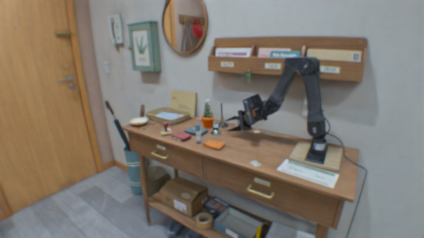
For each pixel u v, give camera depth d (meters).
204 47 1.316
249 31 1.130
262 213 1.437
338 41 0.905
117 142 2.264
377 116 0.909
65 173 1.985
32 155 1.714
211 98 1.398
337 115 1.007
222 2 1.164
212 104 1.408
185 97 1.500
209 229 1.291
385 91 0.865
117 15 1.649
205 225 1.275
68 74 1.864
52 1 1.618
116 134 2.227
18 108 1.571
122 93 1.950
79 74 1.933
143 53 1.541
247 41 1.140
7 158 1.545
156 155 1.177
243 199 1.496
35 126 1.704
